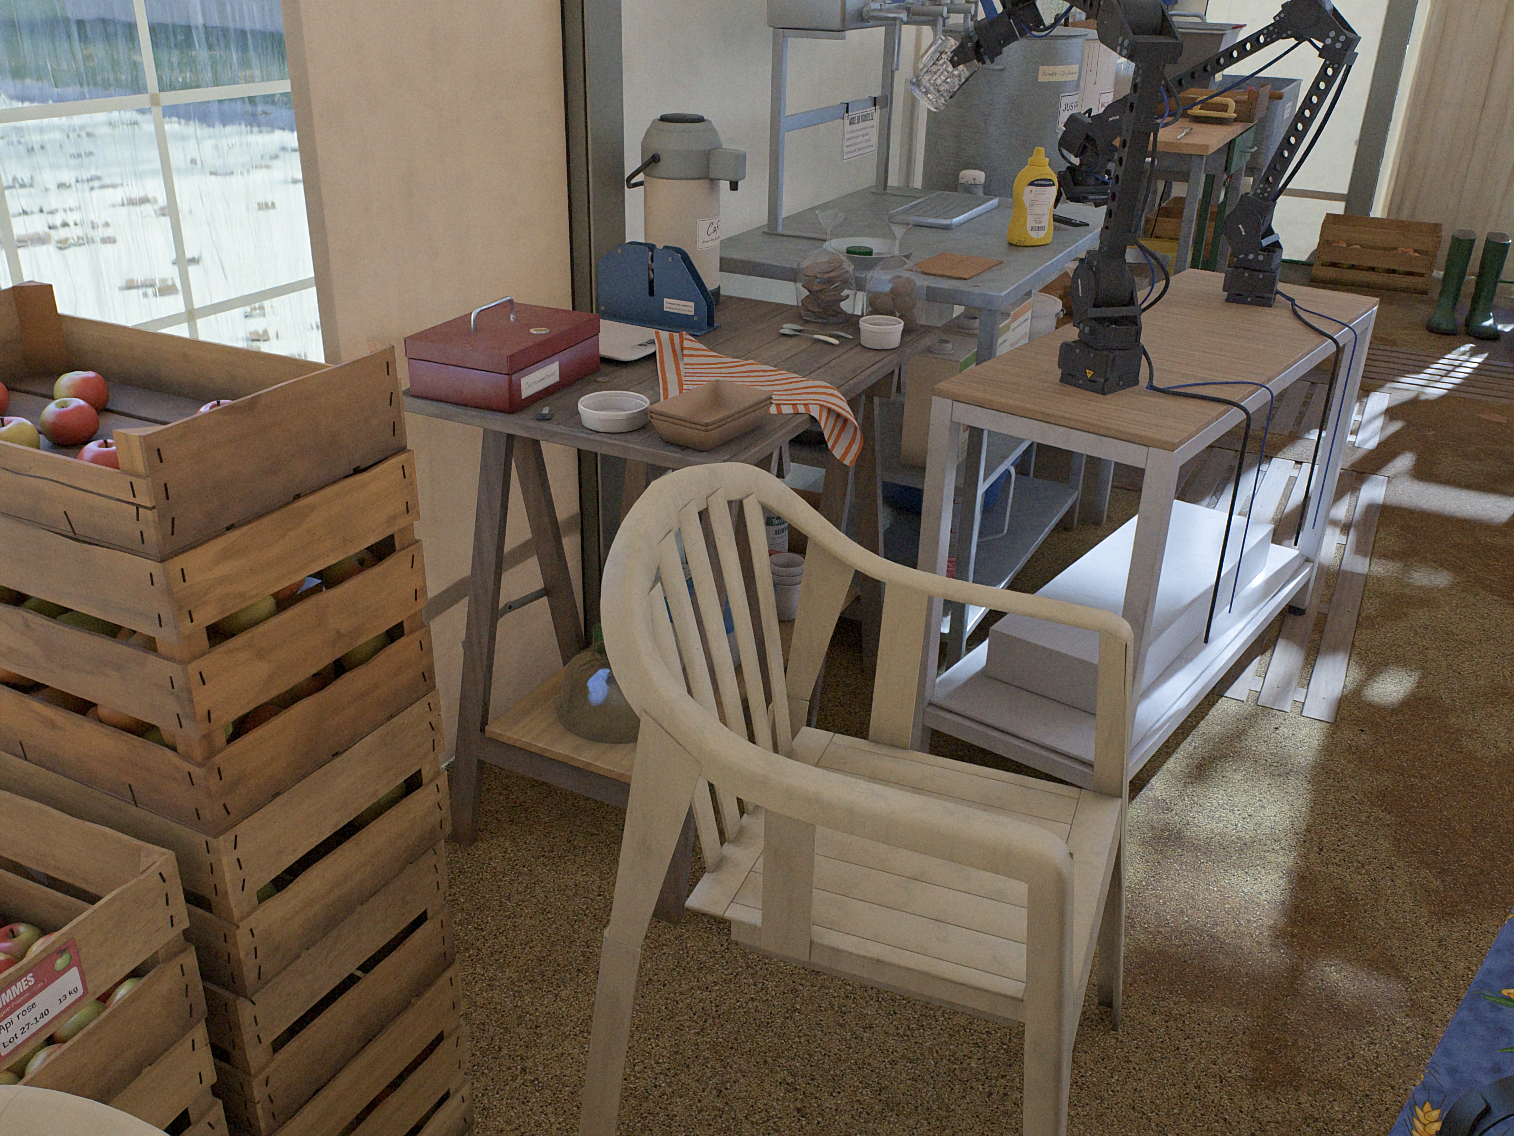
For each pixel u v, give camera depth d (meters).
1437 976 1.970
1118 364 2.096
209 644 1.199
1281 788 2.404
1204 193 5.055
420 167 2.020
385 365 1.234
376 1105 1.546
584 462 2.580
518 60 2.167
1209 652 2.552
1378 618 3.027
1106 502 3.432
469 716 2.152
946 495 2.192
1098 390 2.100
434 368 1.892
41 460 1.063
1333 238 5.987
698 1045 1.815
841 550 1.660
